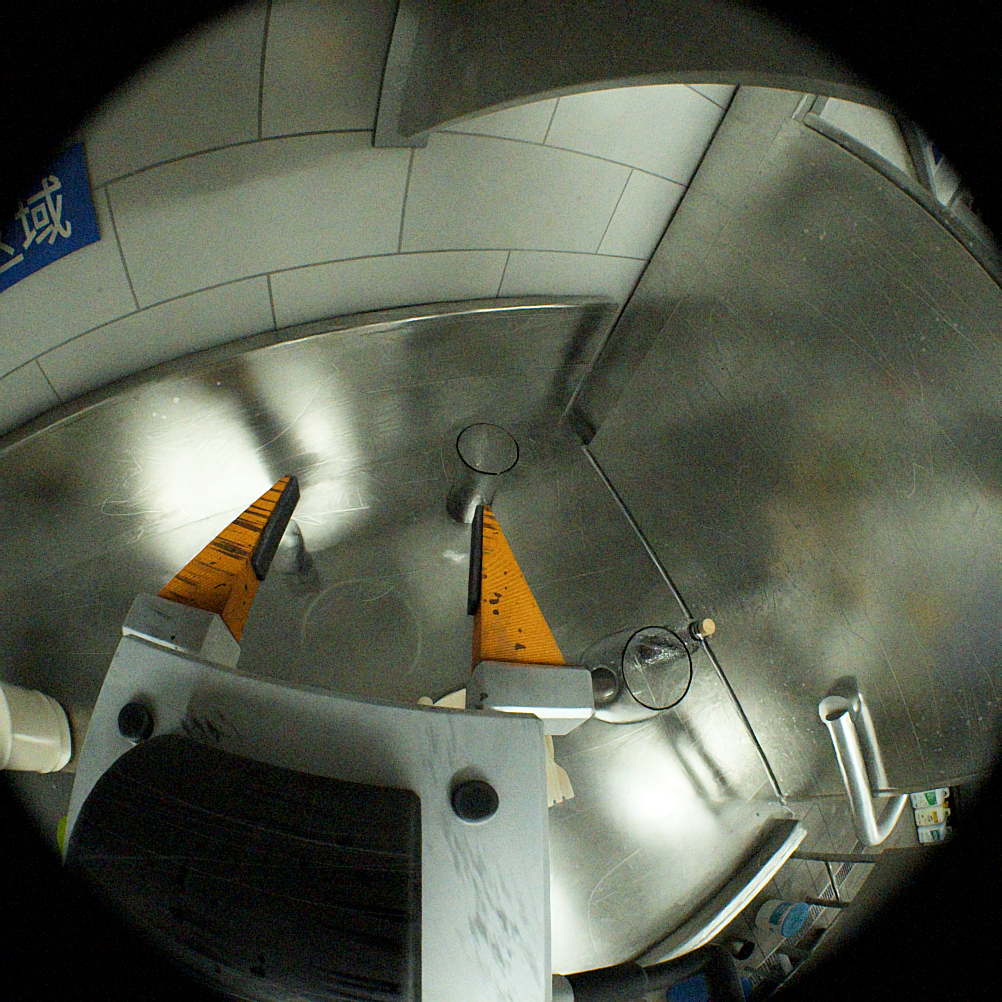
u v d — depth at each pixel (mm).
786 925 647
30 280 108
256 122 134
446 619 393
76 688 238
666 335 374
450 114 130
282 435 345
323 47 110
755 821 329
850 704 252
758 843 313
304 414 339
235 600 80
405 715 51
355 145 179
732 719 397
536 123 208
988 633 136
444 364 373
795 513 303
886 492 219
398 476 463
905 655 211
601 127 223
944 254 116
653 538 483
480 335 361
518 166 239
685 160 270
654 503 466
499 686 76
